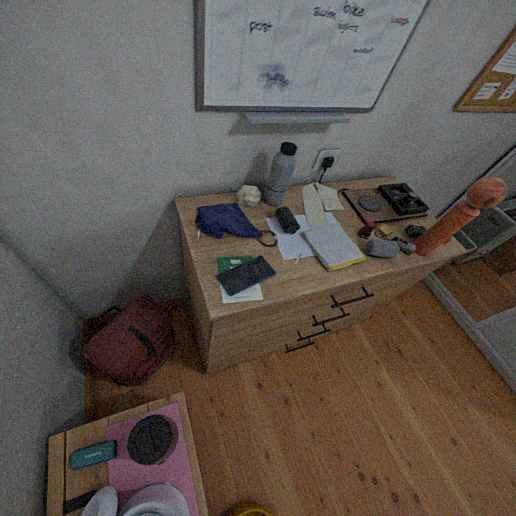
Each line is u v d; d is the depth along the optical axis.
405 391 1.464
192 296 1.112
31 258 0.888
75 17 0.467
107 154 0.686
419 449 1.306
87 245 0.925
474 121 1.082
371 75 0.741
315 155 0.938
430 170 1.277
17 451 0.650
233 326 0.785
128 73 0.559
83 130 0.620
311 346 1.522
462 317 1.747
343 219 0.939
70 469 0.725
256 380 1.362
